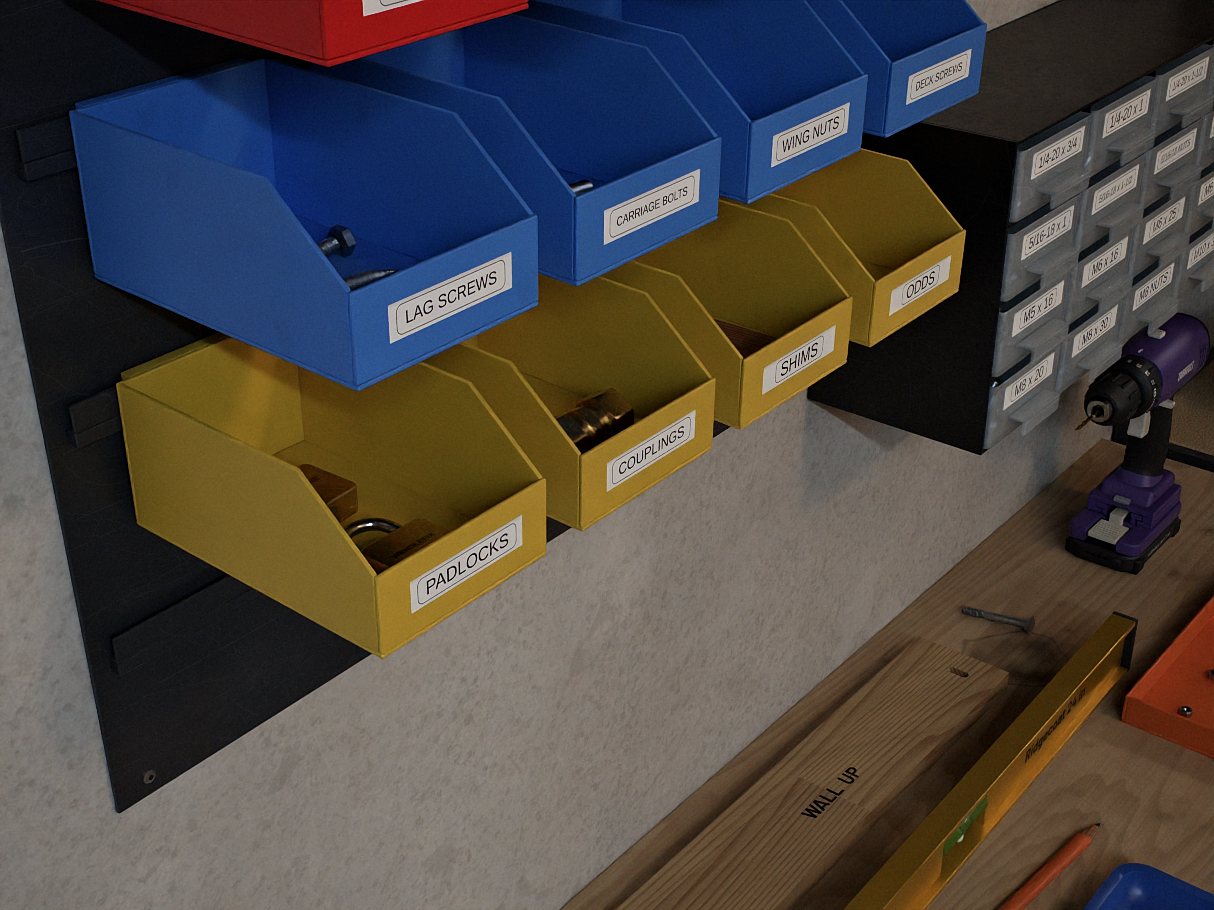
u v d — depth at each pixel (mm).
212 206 646
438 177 709
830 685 1460
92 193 696
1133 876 1220
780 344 873
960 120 1133
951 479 1560
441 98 729
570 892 1229
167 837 877
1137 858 1266
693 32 918
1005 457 1650
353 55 580
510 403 778
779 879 1222
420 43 827
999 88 1199
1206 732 1362
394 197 732
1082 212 1275
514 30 825
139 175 669
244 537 724
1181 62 1343
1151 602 1571
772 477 1283
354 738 975
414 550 734
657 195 745
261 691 894
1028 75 1227
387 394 790
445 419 769
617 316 856
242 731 892
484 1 622
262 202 625
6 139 677
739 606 1304
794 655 1408
